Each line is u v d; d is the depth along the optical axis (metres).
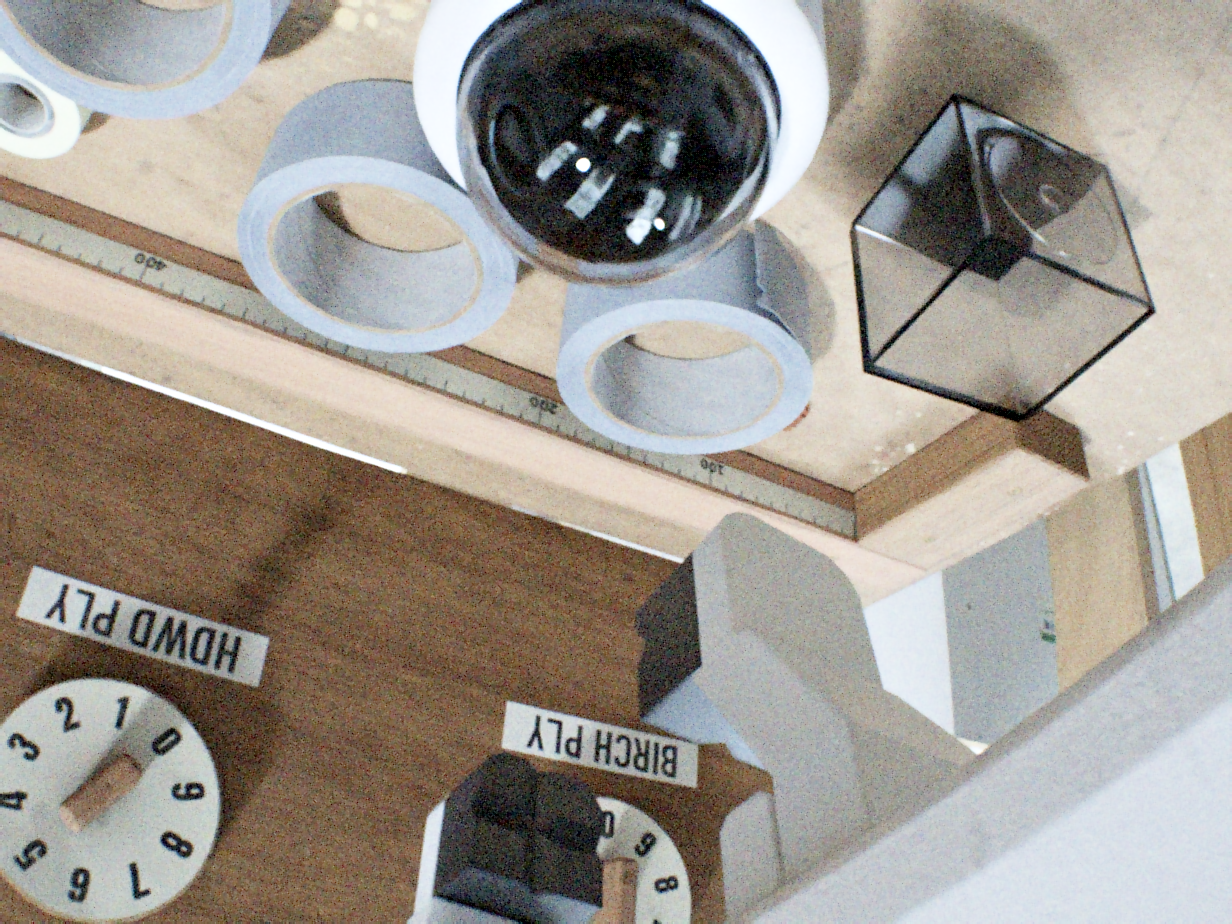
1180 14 0.300
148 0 0.324
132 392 0.530
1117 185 0.369
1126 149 0.354
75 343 0.506
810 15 0.265
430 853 0.116
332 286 0.409
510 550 0.611
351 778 0.498
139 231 0.424
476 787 0.114
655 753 0.595
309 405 0.543
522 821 0.115
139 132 0.378
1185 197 0.370
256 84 0.358
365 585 0.552
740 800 0.609
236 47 0.291
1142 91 0.330
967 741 1.114
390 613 0.552
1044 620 1.284
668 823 0.577
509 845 0.110
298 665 0.511
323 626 0.529
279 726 0.491
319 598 0.535
